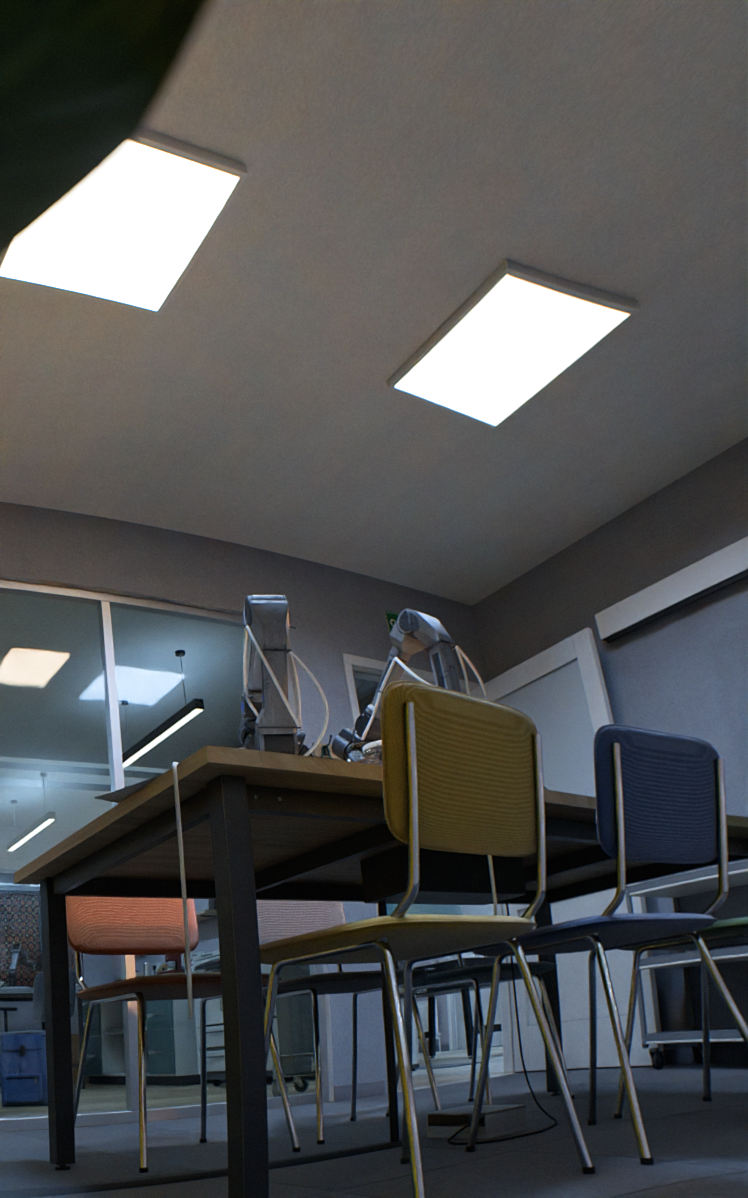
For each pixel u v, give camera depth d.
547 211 2.265
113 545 4.042
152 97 0.145
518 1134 1.879
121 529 4.076
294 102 1.964
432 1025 8.241
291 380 3.007
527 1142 1.729
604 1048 3.601
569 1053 3.816
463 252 2.366
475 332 2.625
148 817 1.726
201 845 1.971
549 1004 2.581
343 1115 3.047
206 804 1.530
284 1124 2.941
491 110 2.025
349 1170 1.724
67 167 0.170
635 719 3.673
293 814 1.548
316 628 4.309
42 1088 5.151
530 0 1.868
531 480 3.488
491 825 1.339
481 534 3.982
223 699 6.360
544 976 2.757
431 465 3.464
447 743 1.304
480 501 3.696
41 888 2.290
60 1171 2.117
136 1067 3.617
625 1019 3.492
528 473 3.439
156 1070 7.423
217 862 1.466
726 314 2.655
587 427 3.116
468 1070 5.078
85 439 3.455
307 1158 1.925
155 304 2.607
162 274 2.467
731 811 3.222
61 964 2.227
